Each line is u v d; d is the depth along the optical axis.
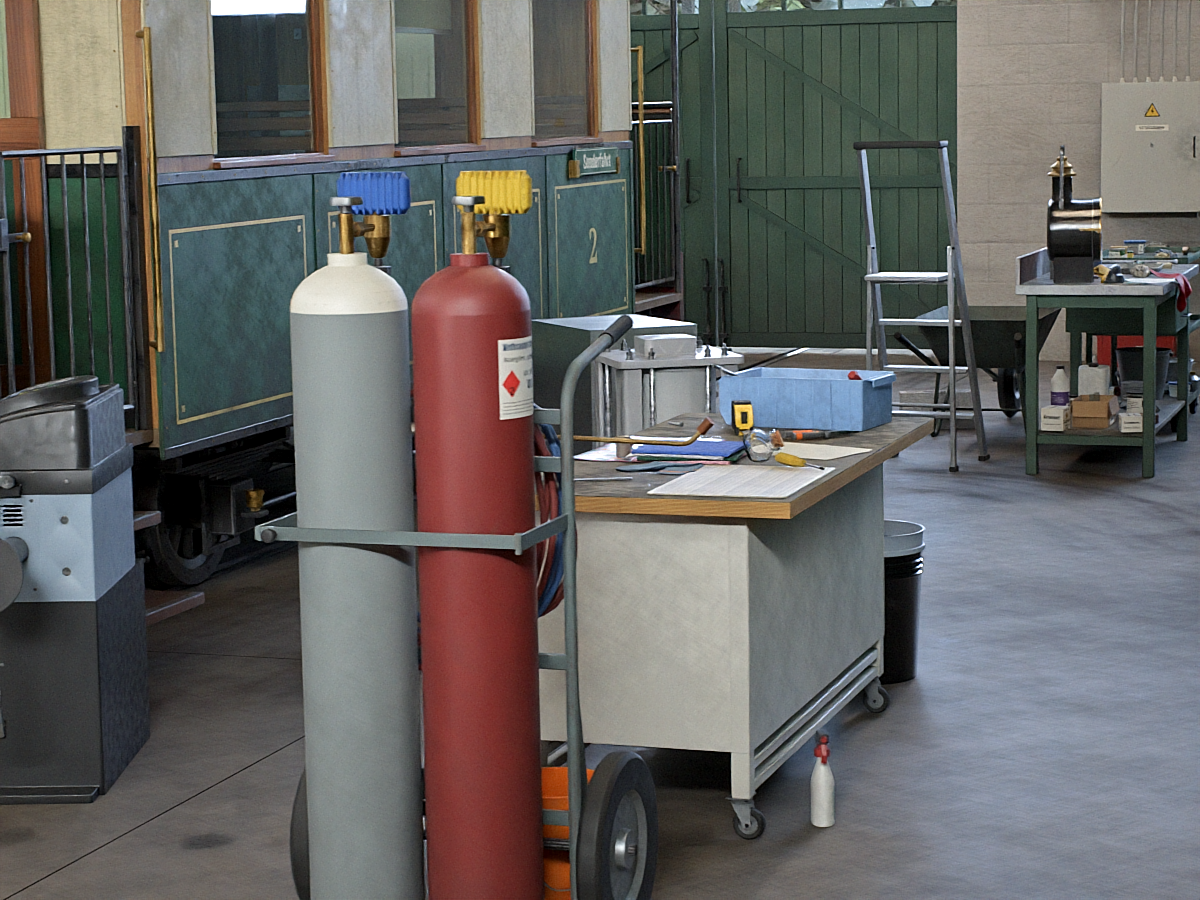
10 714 6.701
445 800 5.122
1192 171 16.334
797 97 17.567
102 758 6.713
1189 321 14.002
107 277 8.113
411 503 5.199
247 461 9.623
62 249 8.399
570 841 5.300
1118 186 16.491
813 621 6.680
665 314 13.766
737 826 6.205
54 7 8.295
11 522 6.636
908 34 17.274
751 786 6.168
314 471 5.119
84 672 6.683
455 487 5.021
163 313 8.348
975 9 16.822
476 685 5.067
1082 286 11.755
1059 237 11.815
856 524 7.099
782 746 6.529
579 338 10.131
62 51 8.306
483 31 10.882
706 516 6.099
